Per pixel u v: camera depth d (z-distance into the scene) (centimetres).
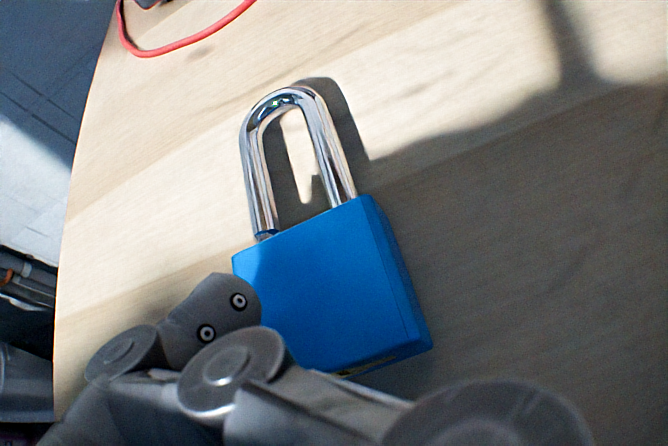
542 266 9.9
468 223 11.2
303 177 14.3
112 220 18.3
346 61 15.8
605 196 9.7
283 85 16.8
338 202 11.6
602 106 10.7
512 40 13.0
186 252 15.3
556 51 12.1
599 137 10.4
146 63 23.4
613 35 11.3
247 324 7.7
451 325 10.3
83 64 56.9
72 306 17.2
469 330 10.0
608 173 9.9
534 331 9.3
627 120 10.2
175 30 23.6
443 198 11.8
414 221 11.9
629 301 8.5
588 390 8.1
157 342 6.5
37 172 73.1
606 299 8.8
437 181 12.1
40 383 103.6
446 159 12.3
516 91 12.2
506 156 11.5
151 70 22.7
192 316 7.1
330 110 15.1
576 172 10.4
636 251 8.8
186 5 24.7
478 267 10.6
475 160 11.9
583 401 8.1
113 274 16.7
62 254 19.3
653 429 7.0
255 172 13.5
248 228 14.4
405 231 11.9
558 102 11.4
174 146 18.3
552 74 11.8
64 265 18.8
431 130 12.9
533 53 12.4
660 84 10.0
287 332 10.0
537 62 12.2
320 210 13.5
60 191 79.6
